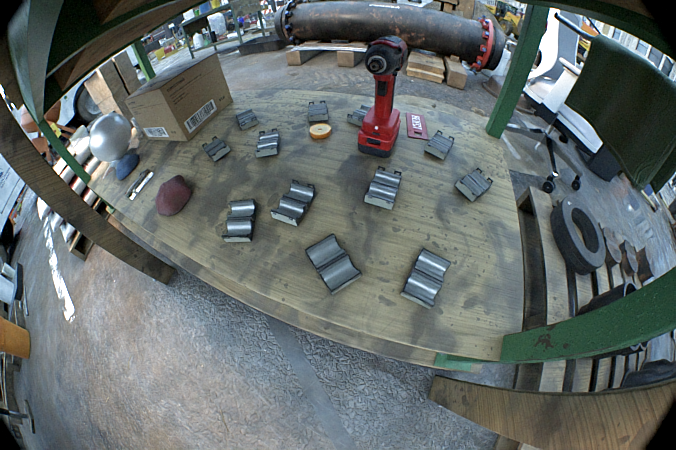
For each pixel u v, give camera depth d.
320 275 0.299
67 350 0.394
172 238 0.363
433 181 0.400
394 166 0.424
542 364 0.314
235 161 0.463
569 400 0.078
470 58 1.278
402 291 0.280
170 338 0.517
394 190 0.368
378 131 0.401
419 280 0.290
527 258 0.576
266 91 0.663
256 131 0.521
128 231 0.749
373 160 0.435
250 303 0.498
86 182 0.532
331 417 0.413
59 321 0.464
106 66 0.479
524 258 0.577
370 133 0.413
